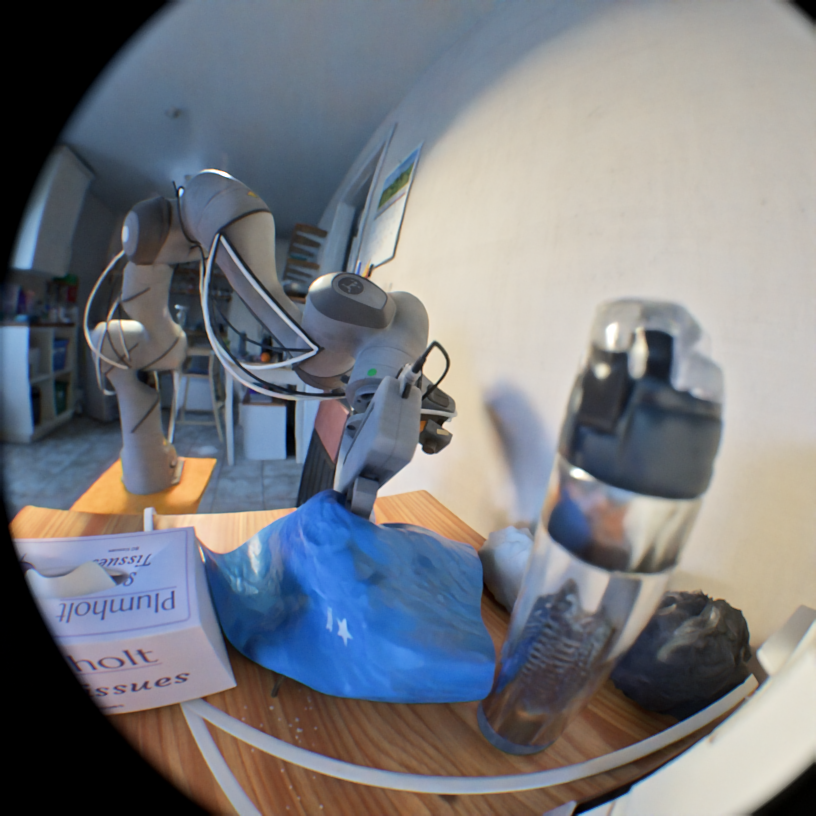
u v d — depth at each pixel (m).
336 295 0.275
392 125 0.946
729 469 0.183
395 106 1.056
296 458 1.895
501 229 0.410
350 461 0.245
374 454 0.185
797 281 0.134
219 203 0.217
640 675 0.130
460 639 0.132
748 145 0.140
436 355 0.525
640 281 0.253
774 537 0.140
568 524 0.089
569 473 0.093
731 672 0.087
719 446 0.073
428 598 0.168
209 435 1.794
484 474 0.415
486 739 0.105
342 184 1.800
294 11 0.345
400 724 0.108
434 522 0.394
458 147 0.526
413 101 0.843
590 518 0.082
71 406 0.791
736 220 0.171
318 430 0.902
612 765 0.074
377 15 0.478
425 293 0.571
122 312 1.681
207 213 0.214
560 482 0.098
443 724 0.114
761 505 0.155
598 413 0.081
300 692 0.107
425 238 0.593
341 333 0.294
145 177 0.971
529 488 0.351
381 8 0.446
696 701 0.095
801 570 0.112
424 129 0.693
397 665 0.112
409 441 0.193
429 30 0.586
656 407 0.072
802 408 0.136
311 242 1.969
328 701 0.109
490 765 0.085
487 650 0.128
